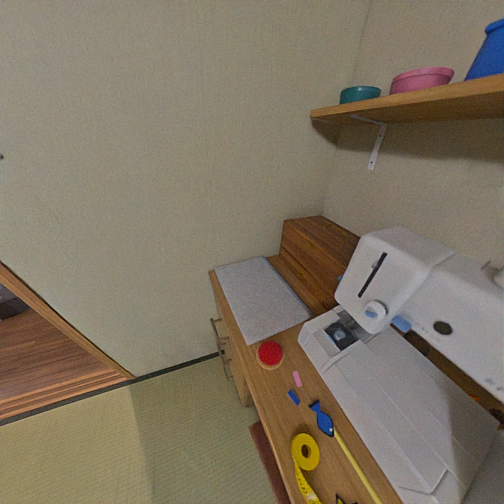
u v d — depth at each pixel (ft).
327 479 0.624
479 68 0.513
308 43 1.075
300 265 1.709
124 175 1.143
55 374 2.607
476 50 0.703
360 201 1.615
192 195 1.444
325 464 0.665
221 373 2.898
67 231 1.170
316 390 0.938
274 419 0.822
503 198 0.751
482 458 0.493
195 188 1.420
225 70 1.013
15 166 0.853
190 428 2.194
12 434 1.907
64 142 0.897
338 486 0.604
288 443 0.735
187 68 0.936
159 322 2.157
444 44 0.795
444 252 0.569
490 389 0.380
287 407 0.869
